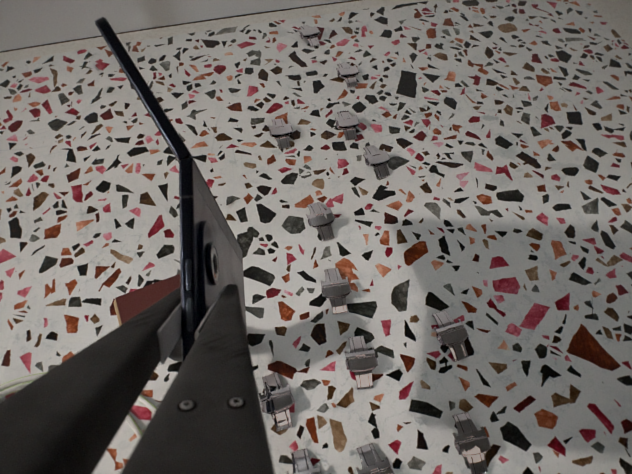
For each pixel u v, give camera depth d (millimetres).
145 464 87
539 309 372
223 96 494
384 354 352
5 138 461
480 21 567
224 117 478
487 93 501
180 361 338
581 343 358
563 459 315
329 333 361
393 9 577
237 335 138
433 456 316
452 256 397
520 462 314
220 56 527
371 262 393
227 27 557
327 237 402
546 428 326
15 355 348
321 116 480
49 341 355
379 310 371
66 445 94
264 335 359
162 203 422
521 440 321
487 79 512
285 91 499
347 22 562
